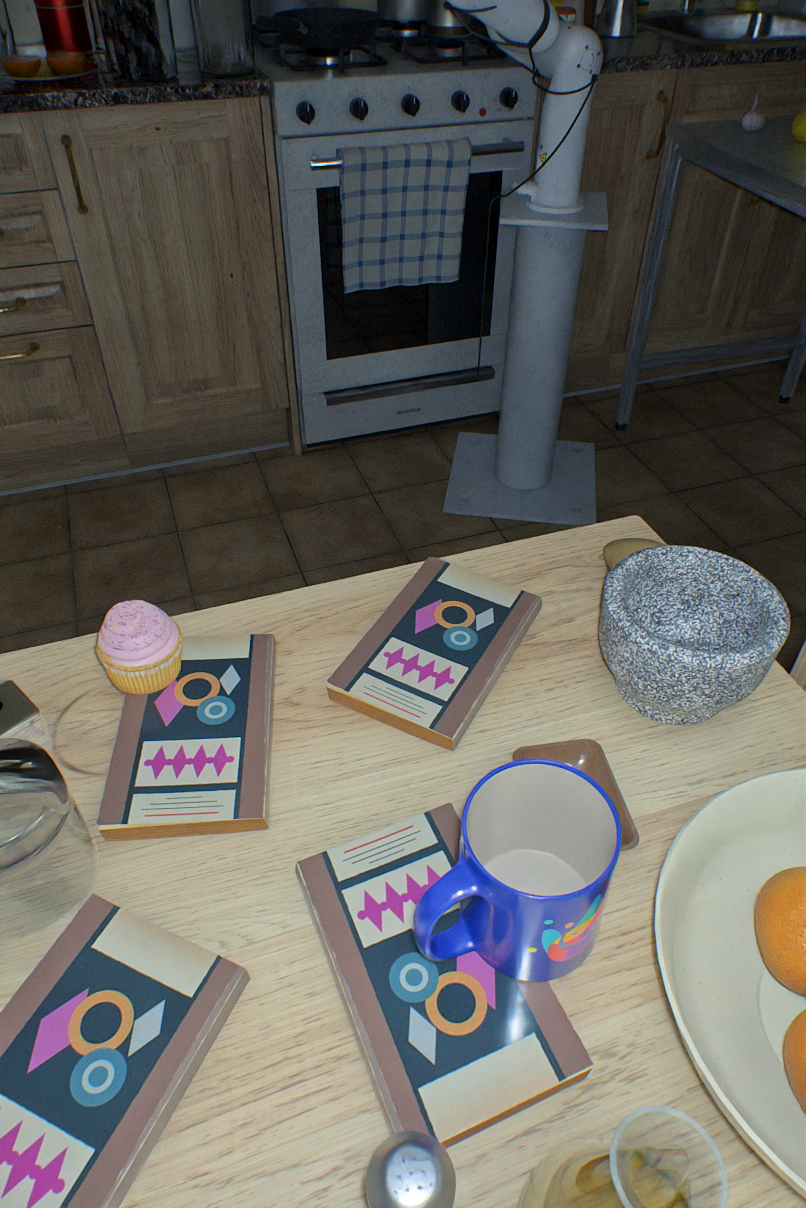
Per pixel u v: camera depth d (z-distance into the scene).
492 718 0.630
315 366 2.088
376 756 0.602
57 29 1.779
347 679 0.632
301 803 0.572
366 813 0.567
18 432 1.984
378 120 1.776
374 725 0.624
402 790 0.581
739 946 0.485
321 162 1.731
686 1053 0.454
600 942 0.500
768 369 2.690
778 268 2.425
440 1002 0.458
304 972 0.486
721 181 2.182
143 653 0.598
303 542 2.001
